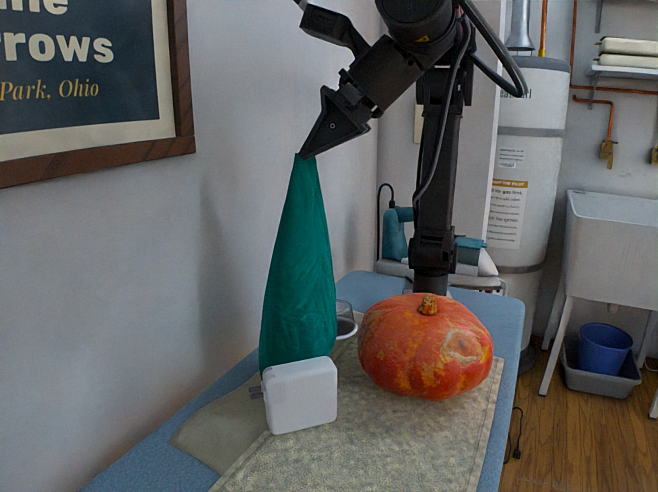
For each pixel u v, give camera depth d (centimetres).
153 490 37.5
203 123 53.3
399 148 108.2
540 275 185.9
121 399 47.3
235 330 66.5
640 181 180.9
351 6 85.4
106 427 45.5
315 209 47.9
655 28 158.3
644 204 173.2
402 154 108.3
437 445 43.3
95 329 43.0
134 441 49.7
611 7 164.2
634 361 177.2
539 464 140.6
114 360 45.8
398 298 55.9
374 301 77.9
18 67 30.8
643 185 180.7
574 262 153.4
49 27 32.4
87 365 42.5
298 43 70.0
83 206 39.9
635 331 200.8
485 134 97.4
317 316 49.3
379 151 111.0
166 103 46.3
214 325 61.6
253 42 59.4
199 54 50.5
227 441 44.3
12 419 35.0
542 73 150.4
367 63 39.2
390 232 90.3
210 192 56.7
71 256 39.4
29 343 36.2
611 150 173.8
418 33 33.2
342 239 99.4
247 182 63.7
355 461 41.4
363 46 40.8
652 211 172.2
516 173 164.3
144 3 40.8
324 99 40.5
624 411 163.3
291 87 70.3
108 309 44.3
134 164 44.8
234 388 53.4
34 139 33.4
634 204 175.3
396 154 109.1
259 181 66.5
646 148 175.5
